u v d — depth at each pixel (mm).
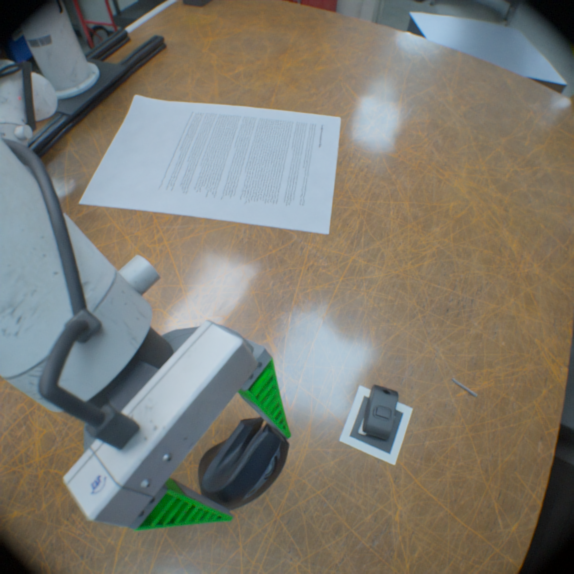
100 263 150
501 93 720
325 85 697
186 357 142
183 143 612
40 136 588
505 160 621
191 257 512
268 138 621
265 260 513
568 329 476
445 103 688
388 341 464
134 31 798
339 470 395
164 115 646
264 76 706
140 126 632
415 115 665
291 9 851
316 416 421
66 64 575
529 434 412
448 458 401
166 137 619
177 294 486
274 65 726
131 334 153
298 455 401
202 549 354
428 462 399
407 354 456
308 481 389
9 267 111
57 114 609
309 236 533
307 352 454
